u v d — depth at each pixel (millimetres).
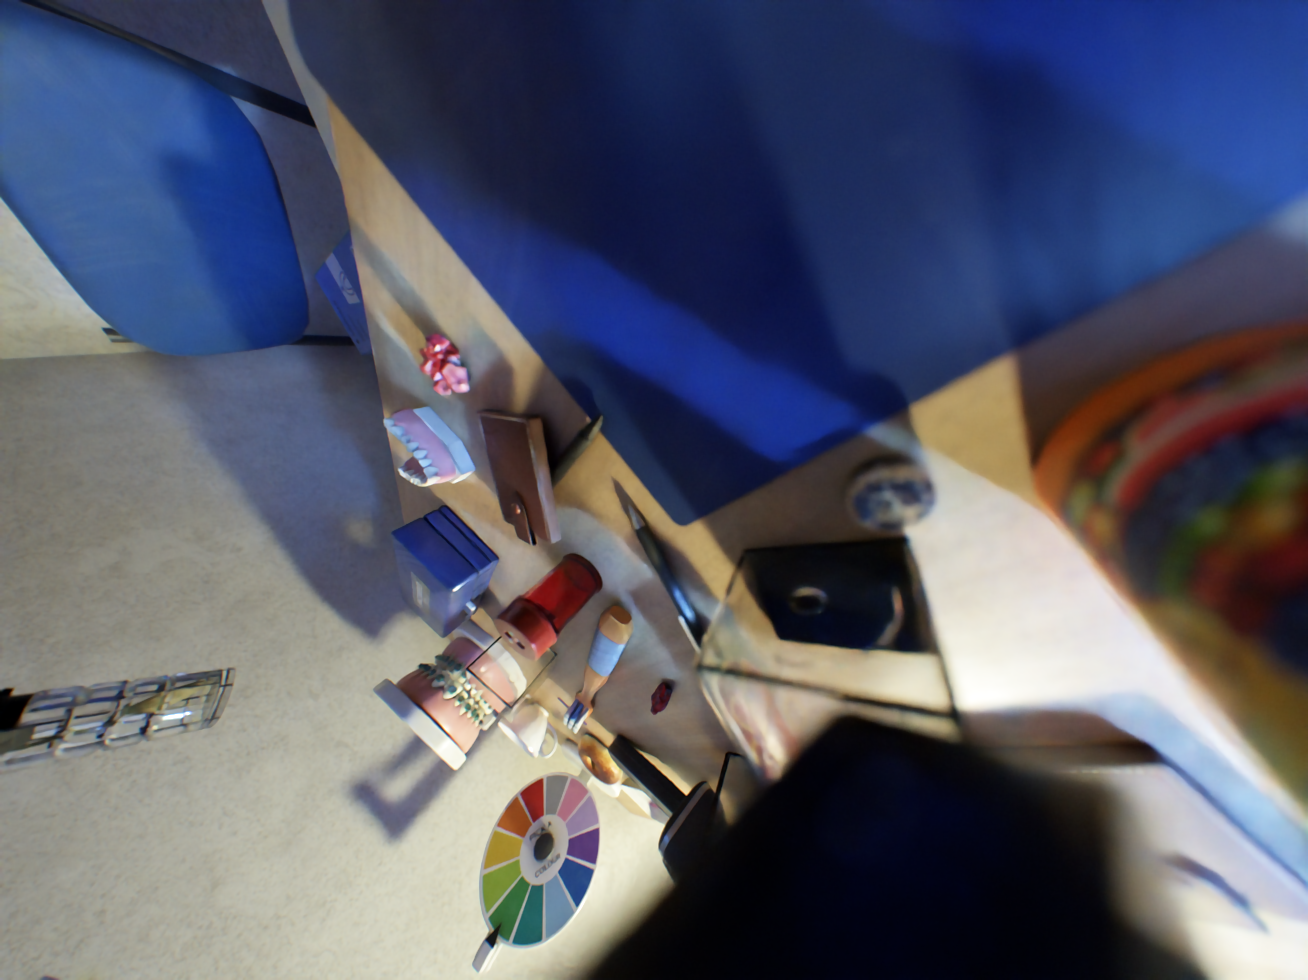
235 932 425
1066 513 83
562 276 140
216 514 658
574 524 239
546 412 193
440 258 173
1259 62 56
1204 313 72
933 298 89
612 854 655
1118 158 66
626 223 117
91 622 509
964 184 77
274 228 498
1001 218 77
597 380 159
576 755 601
